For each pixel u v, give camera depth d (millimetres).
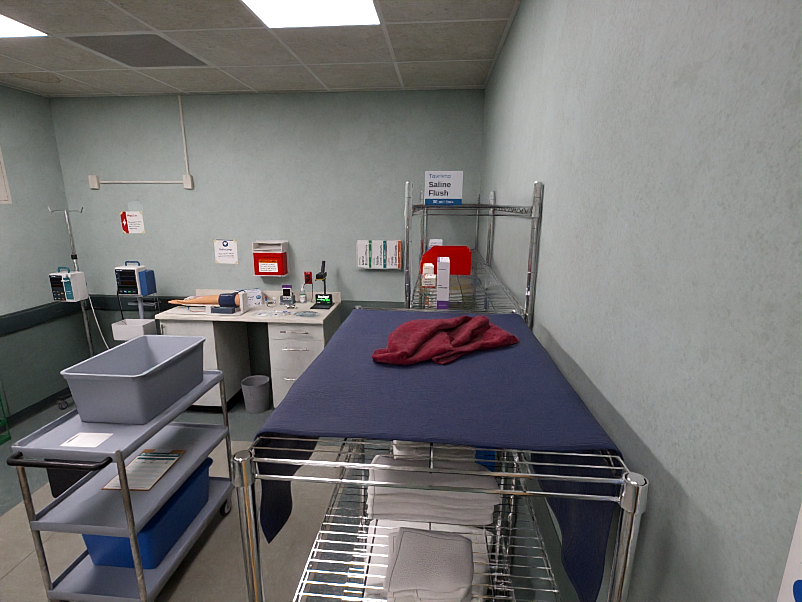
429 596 766
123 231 3898
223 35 2292
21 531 2346
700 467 543
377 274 3775
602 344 871
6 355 3366
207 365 3490
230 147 3631
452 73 2957
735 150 493
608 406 833
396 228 3664
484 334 1079
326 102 3474
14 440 3237
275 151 3604
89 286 4063
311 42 2390
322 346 3355
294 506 2545
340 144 3542
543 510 1296
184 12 2015
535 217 1409
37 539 1720
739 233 483
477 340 1066
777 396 424
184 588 2004
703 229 548
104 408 1811
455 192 1562
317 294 3707
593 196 941
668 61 643
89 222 3909
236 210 3756
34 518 1703
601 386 870
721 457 504
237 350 3831
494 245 2564
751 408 458
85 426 1808
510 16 2044
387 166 3549
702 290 547
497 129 2556
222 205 3757
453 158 3486
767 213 442
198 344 2156
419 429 656
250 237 3802
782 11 429
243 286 3919
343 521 2427
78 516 1754
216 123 3594
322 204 3674
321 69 2876
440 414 704
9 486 2715
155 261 3940
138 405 1791
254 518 607
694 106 574
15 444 1629
